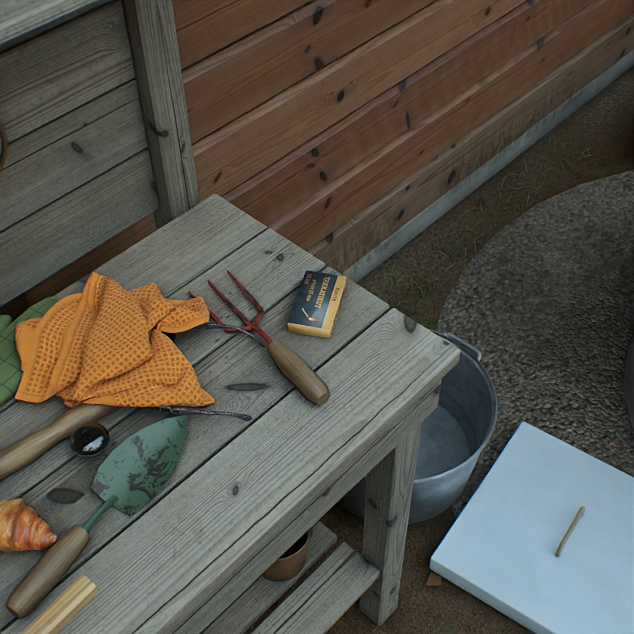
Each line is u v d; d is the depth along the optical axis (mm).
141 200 1425
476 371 2028
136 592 1016
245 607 1629
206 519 1079
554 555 1899
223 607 1107
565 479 2026
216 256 1392
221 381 1223
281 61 1796
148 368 1164
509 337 2384
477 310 2451
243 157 1863
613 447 2143
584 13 2753
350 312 1309
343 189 2223
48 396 1184
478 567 1881
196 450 1146
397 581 1767
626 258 2587
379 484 1475
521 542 1920
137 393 1147
